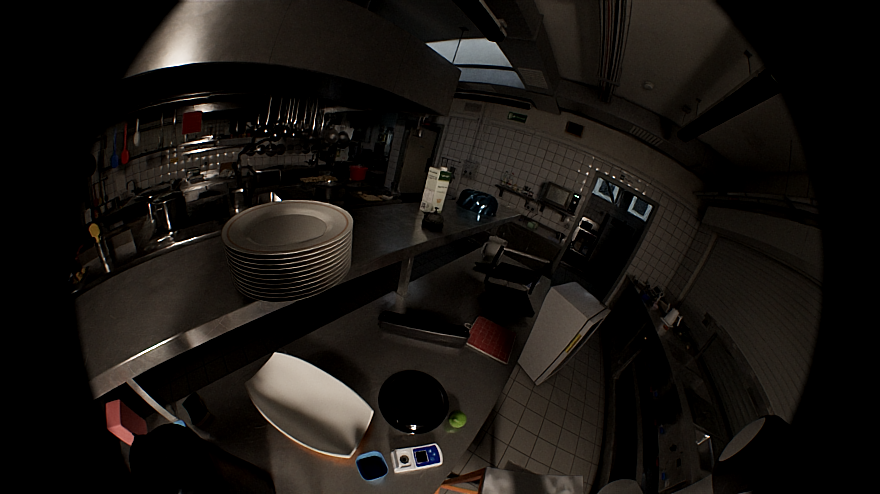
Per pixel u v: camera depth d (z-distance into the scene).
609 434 1.208
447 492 0.838
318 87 1.732
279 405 0.392
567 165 2.806
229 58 0.353
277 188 1.739
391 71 1.203
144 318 0.110
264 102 2.126
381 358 0.672
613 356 1.964
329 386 0.490
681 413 0.589
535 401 1.560
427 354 0.743
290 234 0.315
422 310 0.941
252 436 0.294
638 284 2.375
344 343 0.674
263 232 0.294
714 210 1.258
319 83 1.687
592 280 4.543
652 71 0.796
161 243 0.539
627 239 4.441
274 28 0.419
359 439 0.385
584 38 0.925
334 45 0.767
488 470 0.464
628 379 1.612
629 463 0.851
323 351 0.616
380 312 0.857
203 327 0.190
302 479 0.271
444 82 1.658
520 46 1.177
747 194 0.601
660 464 0.483
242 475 0.147
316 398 0.468
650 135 1.543
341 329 0.720
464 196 1.191
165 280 0.188
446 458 0.437
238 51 0.365
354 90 2.095
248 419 0.324
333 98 2.020
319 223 0.378
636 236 4.850
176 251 0.254
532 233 2.873
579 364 2.050
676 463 0.383
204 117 2.676
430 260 3.230
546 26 0.988
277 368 0.460
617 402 1.418
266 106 2.184
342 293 2.104
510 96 2.867
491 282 1.319
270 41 0.465
